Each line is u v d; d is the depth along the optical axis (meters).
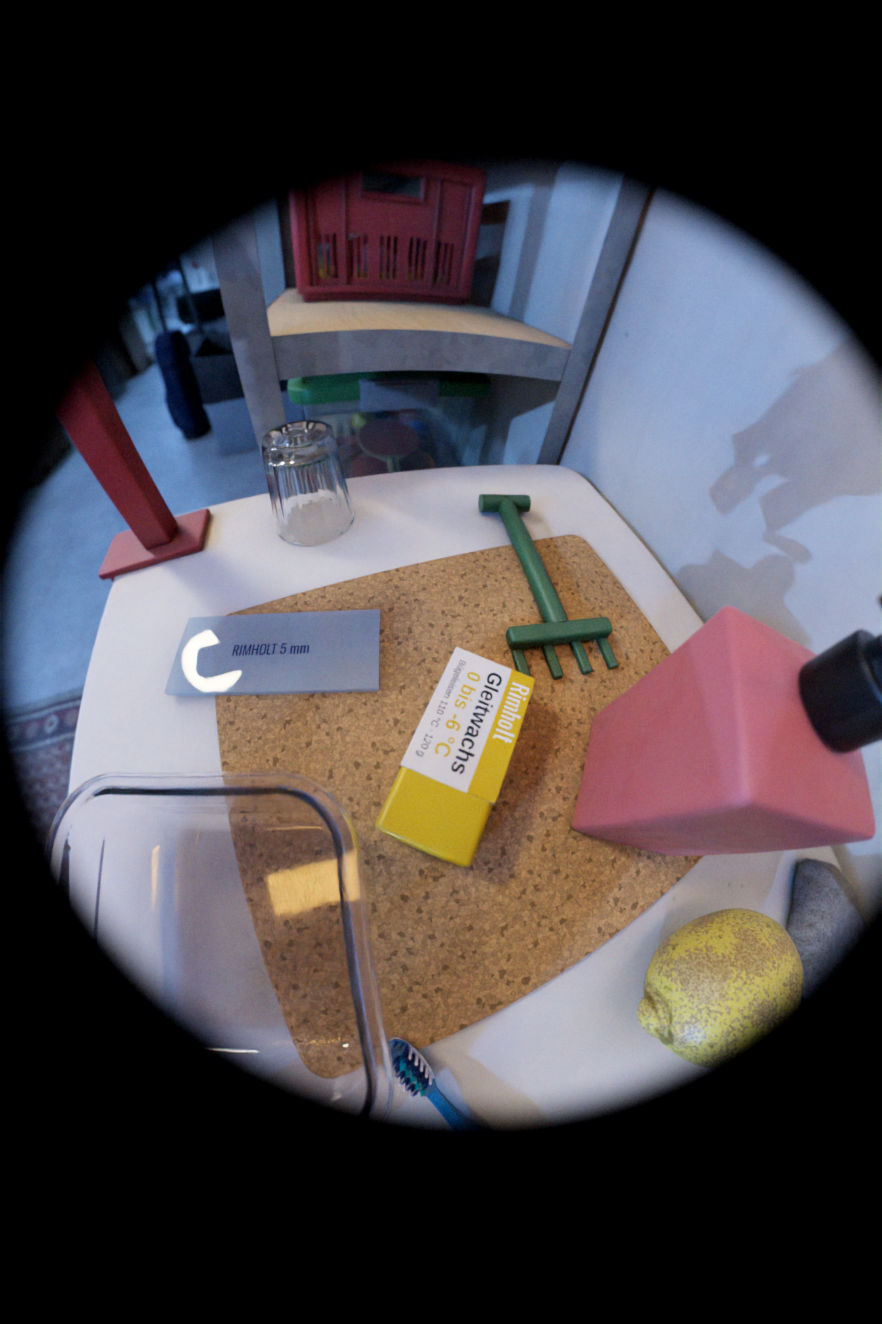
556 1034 0.113
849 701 0.065
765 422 0.198
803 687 0.081
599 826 0.145
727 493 0.254
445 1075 0.097
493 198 0.360
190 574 0.226
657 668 0.149
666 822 0.103
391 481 0.327
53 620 0.845
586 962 0.136
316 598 0.229
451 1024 0.110
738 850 0.115
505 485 0.355
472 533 0.299
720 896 0.160
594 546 0.322
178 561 0.230
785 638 0.106
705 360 0.222
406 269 0.372
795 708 0.081
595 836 0.169
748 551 0.251
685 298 0.209
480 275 0.486
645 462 0.332
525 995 0.124
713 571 0.292
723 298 0.181
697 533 0.298
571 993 0.126
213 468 1.481
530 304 0.401
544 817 0.176
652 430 0.308
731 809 0.076
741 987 0.085
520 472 0.378
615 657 0.245
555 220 0.286
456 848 0.138
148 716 0.163
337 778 0.169
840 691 0.068
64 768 0.618
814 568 0.198
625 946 0.142
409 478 0.335
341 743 0.180
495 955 0.132
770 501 0.218
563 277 0.324
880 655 0.059
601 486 0.409
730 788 0.076
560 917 0.146
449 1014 0.113
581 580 0.284
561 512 0.344
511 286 0.422
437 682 0.211
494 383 0.574
